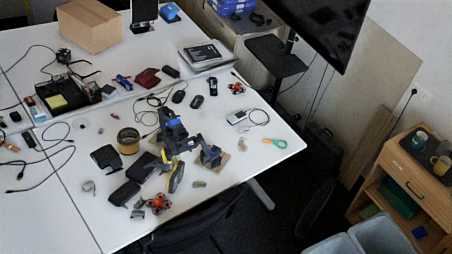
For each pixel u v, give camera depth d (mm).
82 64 2436
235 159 2283
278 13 2909
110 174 2002
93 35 2427
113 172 2007
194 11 3521
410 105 2807
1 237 1669
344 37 2494
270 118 2590
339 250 2024
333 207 3141
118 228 1826
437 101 2641
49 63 2368
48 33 2538
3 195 1790
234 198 2015
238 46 3090
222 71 2777
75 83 2229
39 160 1954
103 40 2522
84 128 2143
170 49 2758
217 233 2723
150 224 1881
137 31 2788
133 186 1954
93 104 2248
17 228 1711
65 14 2428
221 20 3084
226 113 2512
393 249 2144
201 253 2597
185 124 2359
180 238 2030
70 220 1797
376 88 2939
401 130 2929
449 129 2637
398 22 2681
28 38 2460
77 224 1793
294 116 3501
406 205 2806
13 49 2365
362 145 3108
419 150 2526
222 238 2709
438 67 2564
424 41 2582
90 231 1788
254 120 2538
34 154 1968
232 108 2557
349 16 2401
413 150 2511
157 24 2909
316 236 2920
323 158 3165
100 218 1835
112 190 1946
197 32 2975
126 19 2850
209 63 2703
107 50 2580
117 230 1819
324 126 3418
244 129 2430
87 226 1802
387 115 2903
